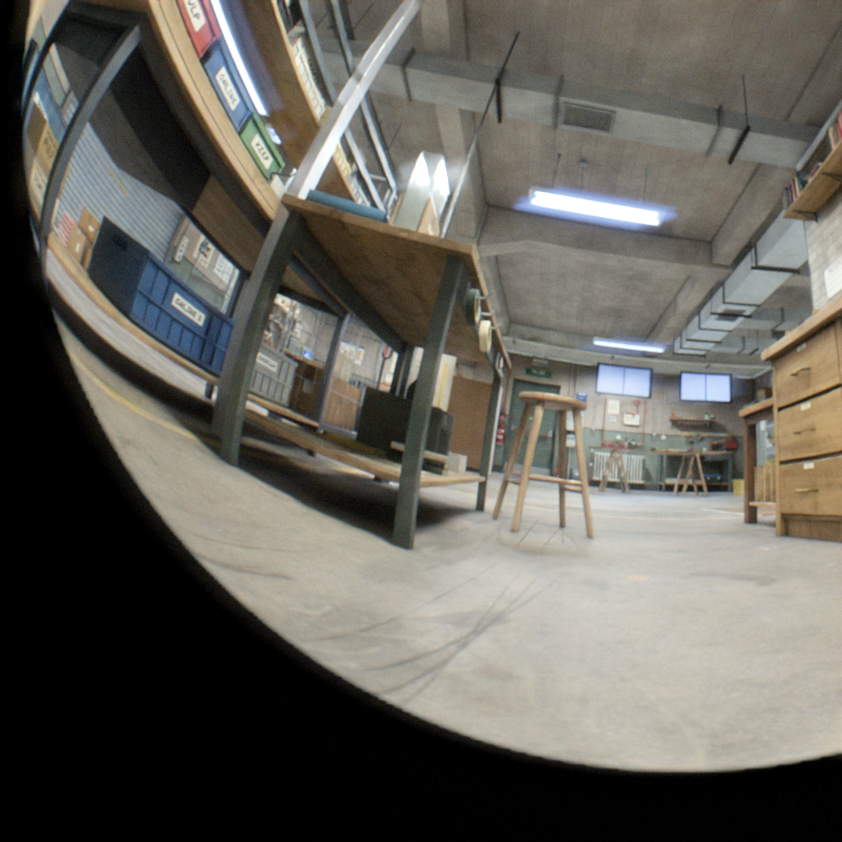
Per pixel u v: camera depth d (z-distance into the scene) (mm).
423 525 897
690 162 4978
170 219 3448
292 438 681
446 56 3558
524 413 1722
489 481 3821
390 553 525
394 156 5116
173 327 790
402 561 505
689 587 700
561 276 7274
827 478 1318
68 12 454
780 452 1695
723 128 3705
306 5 1342
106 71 465
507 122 4600
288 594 153
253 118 1171
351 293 1414
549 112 3622
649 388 9175
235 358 899
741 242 5575
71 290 486
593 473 7619
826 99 3813
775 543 1272
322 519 543
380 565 433
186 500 176
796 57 3918
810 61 3944
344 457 712
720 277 6190
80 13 480
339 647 103
